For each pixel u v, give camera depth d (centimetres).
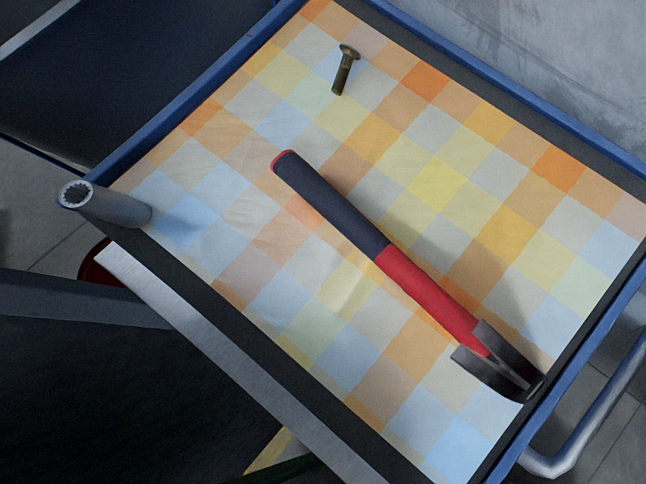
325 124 42.1
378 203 39.8
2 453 55.1
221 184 40.8
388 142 41.3
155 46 67.8
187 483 91.3
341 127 41.9
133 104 69.8
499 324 36.6
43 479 62.2
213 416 84.1
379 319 37.1
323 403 35.6
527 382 26.4
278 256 38.8
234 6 73.0
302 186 35.6
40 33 57.5
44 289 45.8
